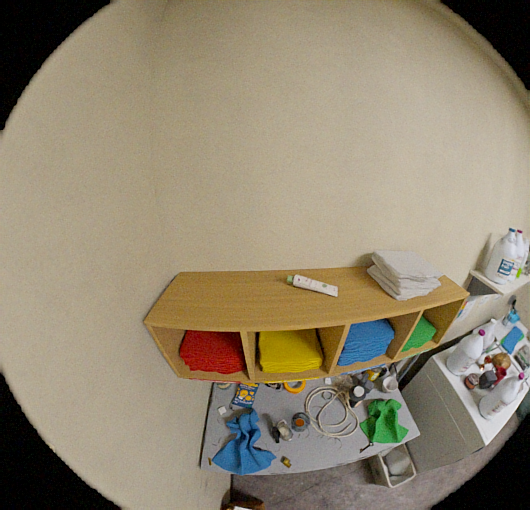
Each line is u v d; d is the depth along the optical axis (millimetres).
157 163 435
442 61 280
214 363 465
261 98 386
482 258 663
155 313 385
